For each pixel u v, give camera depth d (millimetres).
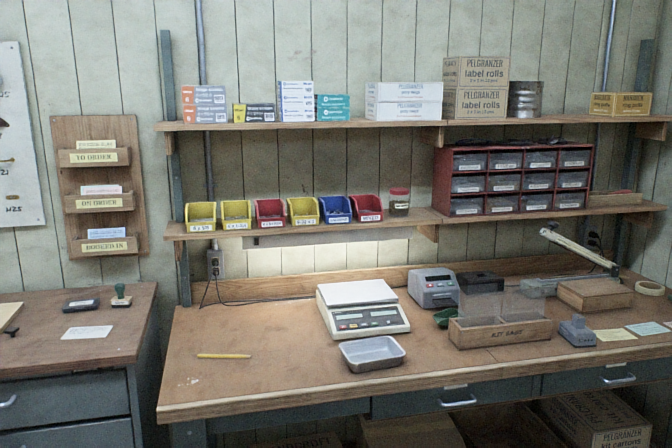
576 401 2190
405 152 2118
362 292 1922
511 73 2133
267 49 1902
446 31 2031
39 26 1727
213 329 1822
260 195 2031
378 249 2200
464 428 2130
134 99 1846
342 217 1891
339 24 1936
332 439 2021
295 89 1783
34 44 1737
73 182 1855
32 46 1737
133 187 1904
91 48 1777
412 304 2025
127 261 1983
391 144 2097
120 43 1792
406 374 1542
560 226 2370
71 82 1789
